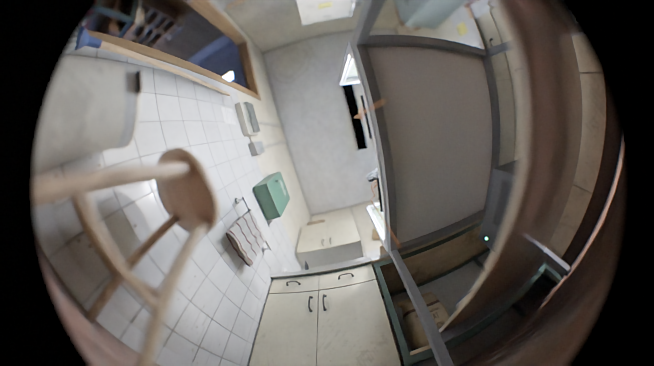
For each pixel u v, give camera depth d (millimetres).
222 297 542
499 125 554
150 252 284
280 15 1143
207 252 569
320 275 998
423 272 1081
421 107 595
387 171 666
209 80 725
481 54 402
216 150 803
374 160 2699
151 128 345
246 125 1139
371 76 514
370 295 752
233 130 1024
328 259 1728
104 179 64
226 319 490
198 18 845
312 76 2144
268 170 1580
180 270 197
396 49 492
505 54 316
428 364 476
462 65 484
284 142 2358
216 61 1864
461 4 469
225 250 698
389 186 692
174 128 477
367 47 492
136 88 134
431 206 793
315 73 2125
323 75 2143
